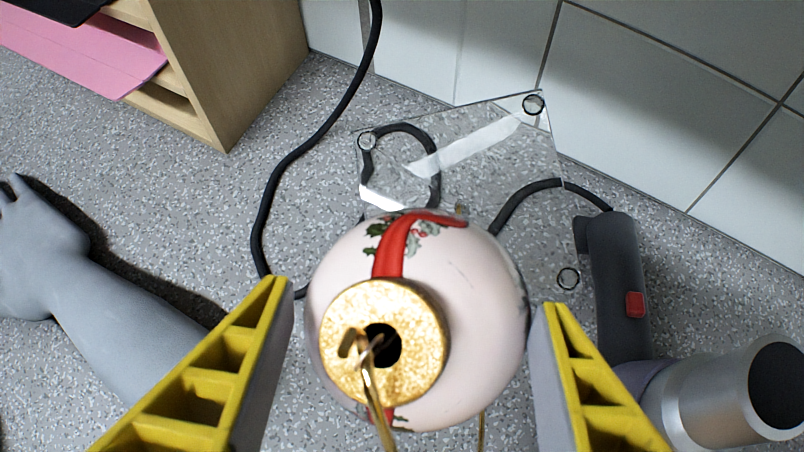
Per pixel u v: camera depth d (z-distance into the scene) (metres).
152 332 0.324
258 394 0.079
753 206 0.359
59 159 0.457
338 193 0.432
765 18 0.240
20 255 0.377
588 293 0.391
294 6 0.438
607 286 0.337
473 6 0.354
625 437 0.078
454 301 0.091
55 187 0.443
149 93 0.470
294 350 0.378
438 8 0.372
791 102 0.270
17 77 0.510
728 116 0.310
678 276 0.394
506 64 0.386
